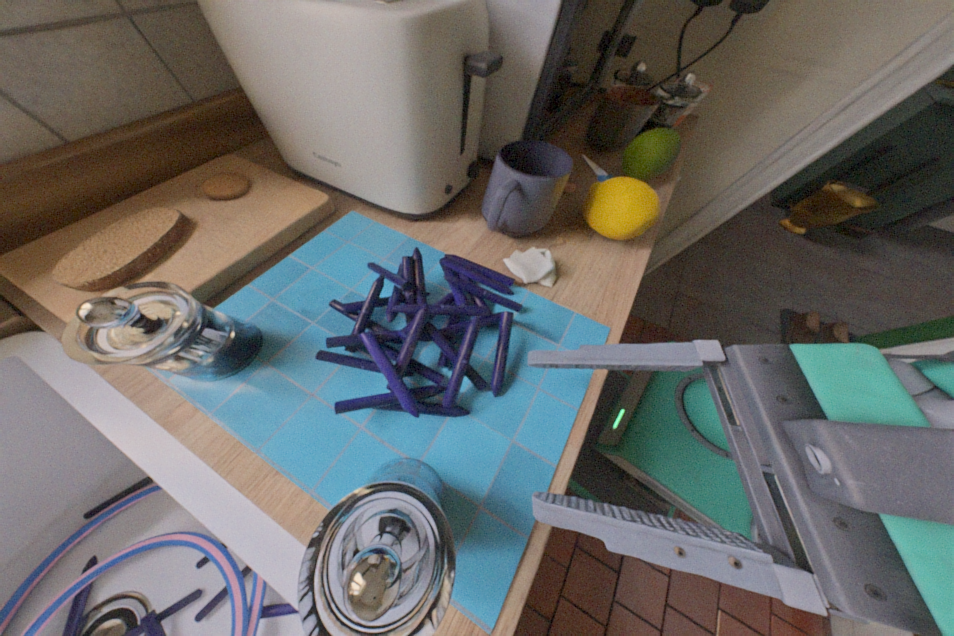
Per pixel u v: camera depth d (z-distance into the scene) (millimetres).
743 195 612
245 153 385
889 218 1651
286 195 311
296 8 180
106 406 211
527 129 326
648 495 714
